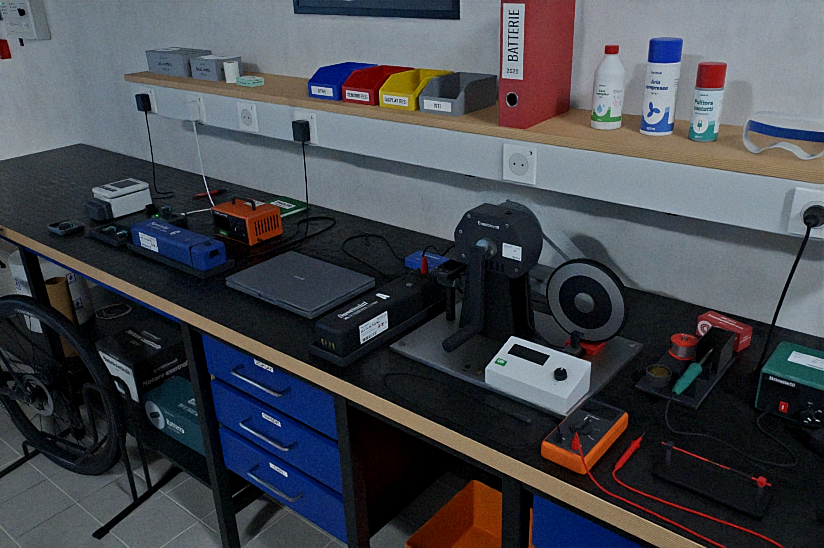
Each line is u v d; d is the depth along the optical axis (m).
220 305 1.809
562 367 1.348
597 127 1.555
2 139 4.109
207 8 2.547
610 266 1.861
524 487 1.290
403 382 1.457
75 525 2.385
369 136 1.878
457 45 1.929
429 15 1.938
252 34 2.442
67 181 2.874
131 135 3.184
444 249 2.093
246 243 2.162
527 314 1.547
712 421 1.306
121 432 2.334
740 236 1.622
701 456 1.219
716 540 1.050
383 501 1.844
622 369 1.473
